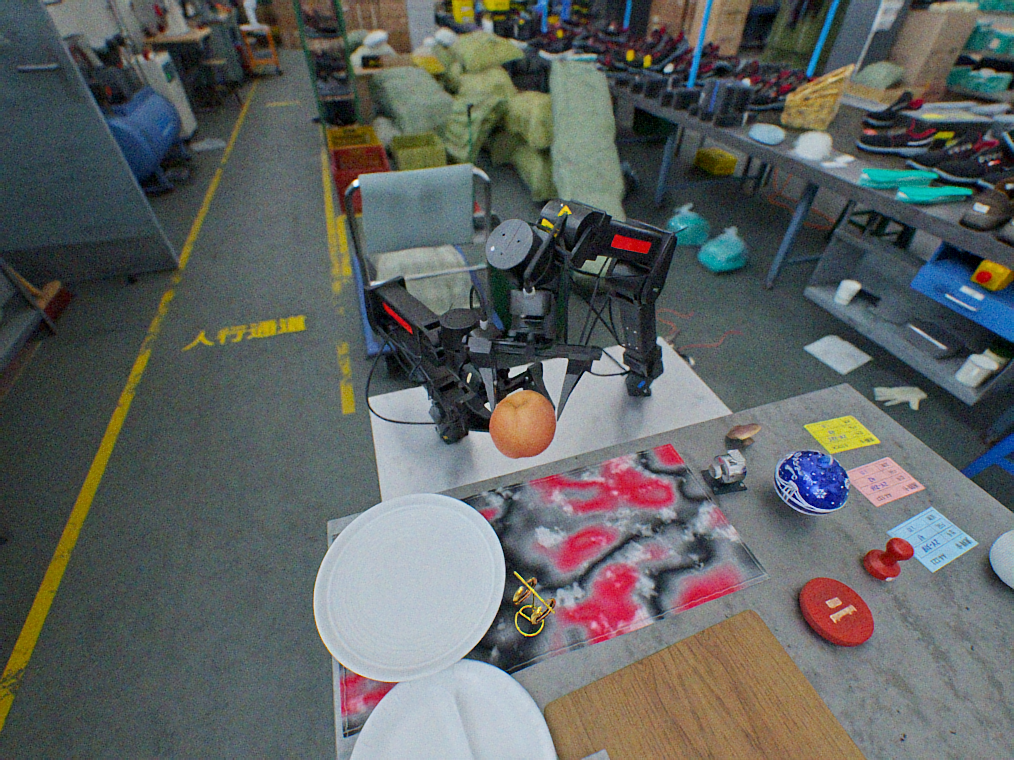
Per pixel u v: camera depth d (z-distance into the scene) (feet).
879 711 1.801
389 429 3.276
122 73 11.290
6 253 8.274
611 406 3.454
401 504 2.391
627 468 2.658
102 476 5.564
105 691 3.929
